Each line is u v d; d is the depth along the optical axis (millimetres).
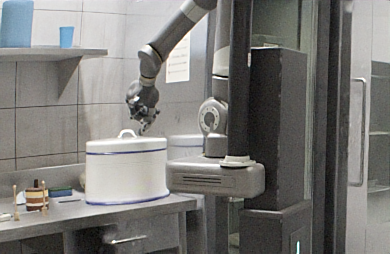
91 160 1794
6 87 1855
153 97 1732
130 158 1835
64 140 2114
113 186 1815
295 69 1454
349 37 2333
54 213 1651
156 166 1928
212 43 1887
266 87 1380
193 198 2002
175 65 2020
